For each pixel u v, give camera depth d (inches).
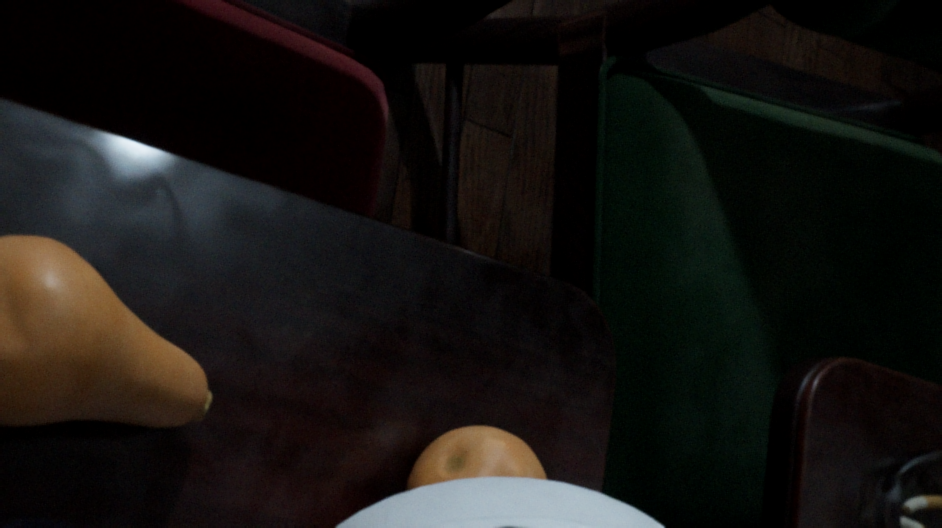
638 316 44.59
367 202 37.10
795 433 33.57
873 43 45.49
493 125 61.14
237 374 23.32
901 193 52.79
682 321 44.63
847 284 50.35
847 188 50.57
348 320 24.86
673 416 44.16
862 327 50.79
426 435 25.84
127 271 22.16
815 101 54.01
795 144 48.94
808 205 48.96
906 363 52.37
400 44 38.97
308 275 24.37
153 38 32.86
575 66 47.57
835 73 77.99
